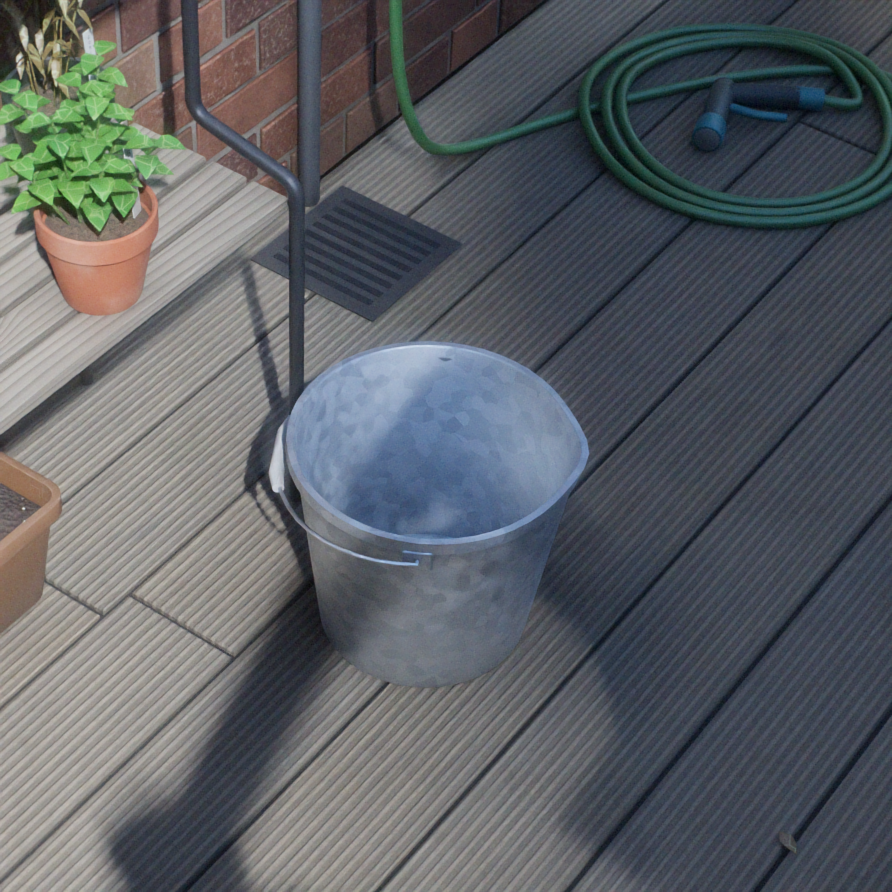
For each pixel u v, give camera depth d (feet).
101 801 7.469
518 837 7.444
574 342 9.174
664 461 8.714
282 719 7.745
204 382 8.919
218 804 7.483
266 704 7.787
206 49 8.691
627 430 8.833
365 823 7.456
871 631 8.150
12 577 7.789
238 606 8.095
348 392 7.846
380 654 7.757
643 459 8.716
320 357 9.040
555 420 7.715
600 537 8.415
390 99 10.048
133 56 8.320
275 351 9.053
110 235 6.937
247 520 8.393
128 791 7.503
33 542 7.782
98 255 6.834
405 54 9.981
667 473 8.669
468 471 8.157
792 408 8.958
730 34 10.678
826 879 7.385
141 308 7.112
